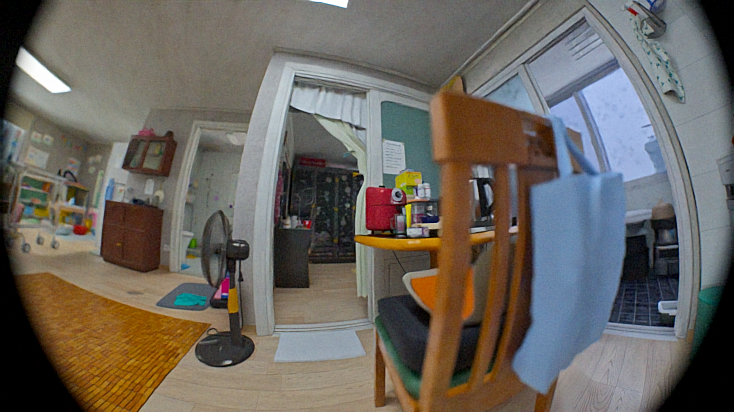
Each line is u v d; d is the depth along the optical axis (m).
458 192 0.208
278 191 1.828
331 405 0.420
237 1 0.900
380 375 0.466
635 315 0.328
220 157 3.623
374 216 1.131
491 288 0.212
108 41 0.616
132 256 1.076
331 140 3.406
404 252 1.370
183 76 1.445
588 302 0.153
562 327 0.133
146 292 0.818
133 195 1.433
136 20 0.640
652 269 0.535
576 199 0.171
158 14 0.711
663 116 0.272
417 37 1.381
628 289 0.556
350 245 3.551
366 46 1.495
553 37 0.817
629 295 0.497
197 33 1.038
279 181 1.865
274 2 0.989
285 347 0.768
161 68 1.226
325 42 1.428
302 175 3.589
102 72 0.843
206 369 0.432
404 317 0.372
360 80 1.622
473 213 0.750
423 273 0.540
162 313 0.682
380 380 0.460
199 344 0.549
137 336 0.380
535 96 1.045
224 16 0.983
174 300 0.890
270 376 0.526
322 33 1.332
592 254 0.159
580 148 0.263
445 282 0.202
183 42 1.063
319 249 3.332
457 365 0.234
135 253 1.104
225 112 2.201
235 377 0.455
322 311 1.334
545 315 0.154
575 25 0.657
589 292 0.156
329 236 3.462
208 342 0.583
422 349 0.253
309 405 0.406
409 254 1.379
